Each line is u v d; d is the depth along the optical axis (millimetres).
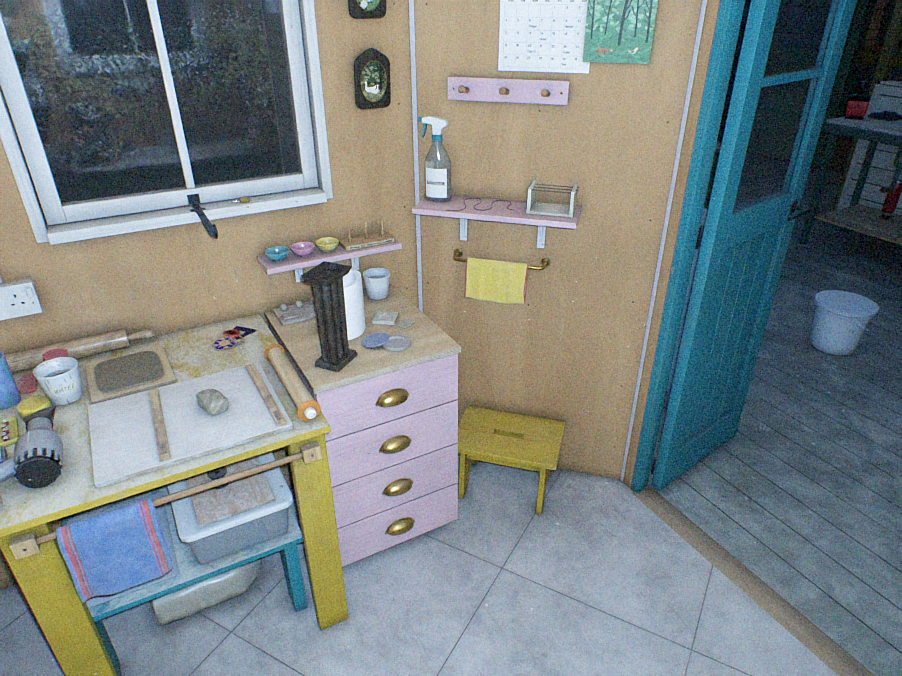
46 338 1738
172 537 1789
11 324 1681
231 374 1675
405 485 1945
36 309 1661
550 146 1900
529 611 1924
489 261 2072
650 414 2184
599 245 2006
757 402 2873
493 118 1907
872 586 2002
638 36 1688
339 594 1835
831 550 2129
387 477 1919
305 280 1600
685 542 2159
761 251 2138
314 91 1797
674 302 1963
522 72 1822
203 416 1514
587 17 1697
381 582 2017
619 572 2051
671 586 2003
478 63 1843
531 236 2054
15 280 1639
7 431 1468
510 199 2014
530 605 1943
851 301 3197
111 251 1722
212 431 1463
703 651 1809
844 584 2009
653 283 2017
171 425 1483
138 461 1373
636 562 2086
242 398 1579
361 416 1766
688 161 1781
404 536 2075
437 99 1925
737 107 1691
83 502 1282
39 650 1814
